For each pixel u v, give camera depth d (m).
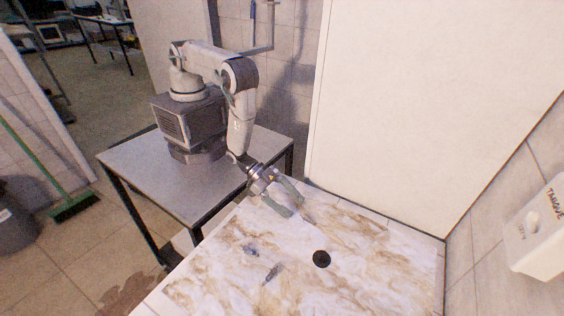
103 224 1.626
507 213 0.402
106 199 1.805
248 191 0.699
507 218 0.396
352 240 0.610
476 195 0.533
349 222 0.656
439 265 0.566
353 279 0.530
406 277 0.539
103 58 4.674
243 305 0.479
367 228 0.642
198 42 0.582
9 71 1.350
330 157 0.692
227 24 1.578
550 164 0.344
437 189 0.573
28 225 1.466
